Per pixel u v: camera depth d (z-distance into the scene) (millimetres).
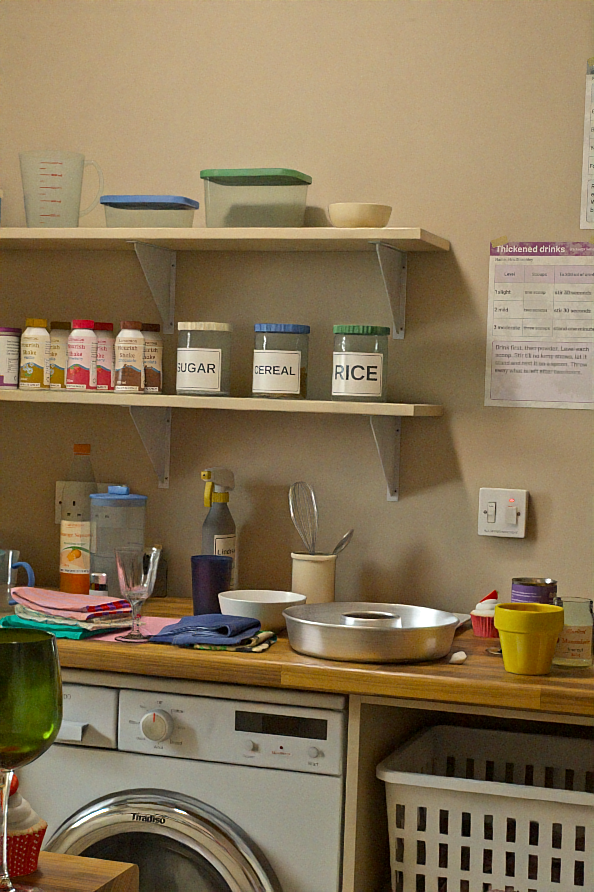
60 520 3113
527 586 2567
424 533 2905
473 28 2852
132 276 3078
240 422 3014
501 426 2854
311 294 2962
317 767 2408
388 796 2392
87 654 2464
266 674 2370
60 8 3112
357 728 2368
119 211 3083
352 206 2754
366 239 2701
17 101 3147
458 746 2703
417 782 2352
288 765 2423
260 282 2994
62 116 3117
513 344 2841
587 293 2797
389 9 2900
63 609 2526
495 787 2315
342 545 2880
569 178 2804
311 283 2962
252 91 2989
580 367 2804
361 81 2921
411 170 2895
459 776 2700
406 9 2890
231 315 3014
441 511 2893
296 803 2425
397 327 2893
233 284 3011
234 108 3002
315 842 2417
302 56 2956
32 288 3147
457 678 2282
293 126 2965
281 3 2966
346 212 2761
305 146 2958
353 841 2374
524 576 2848
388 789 2391
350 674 2328
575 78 2796
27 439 3159
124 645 2461
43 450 3149
